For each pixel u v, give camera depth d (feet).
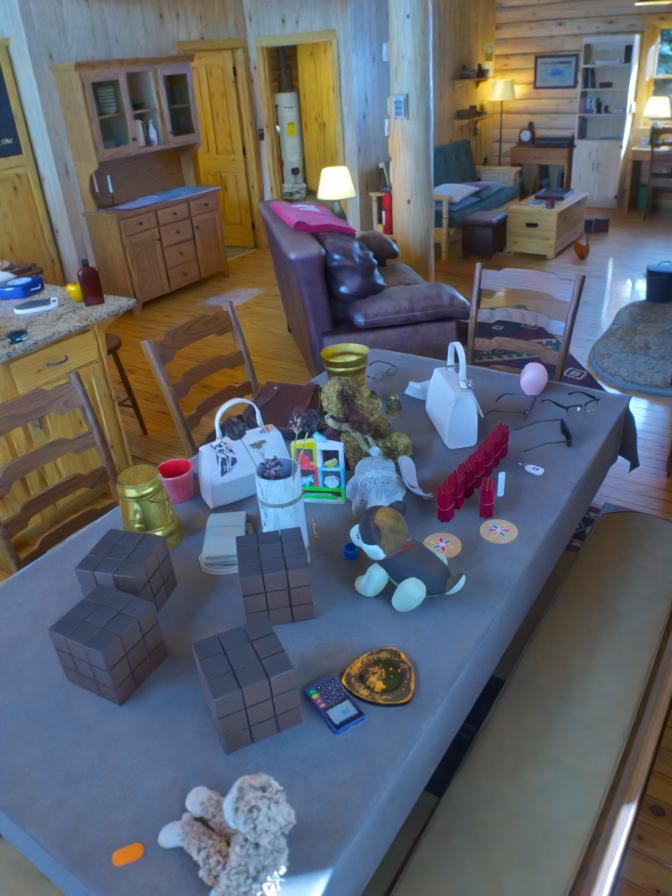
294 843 3.494
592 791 4.528
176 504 6.338
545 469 6.428
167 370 15.654
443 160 24.445
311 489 6.145
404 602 4.794
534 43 27.210
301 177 35.140
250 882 3.022
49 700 4.418
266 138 23.272
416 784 4.269
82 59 17.410
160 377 7.646
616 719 4.997
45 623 5.058
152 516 5.574
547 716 5.056
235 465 6.077
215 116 23.474
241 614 5.016
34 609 5.200
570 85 27.170
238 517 5.884
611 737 4.872
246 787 3.007
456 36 25.229
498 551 5.438
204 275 21.078
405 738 3.982
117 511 6.260
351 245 11.978
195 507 6.275
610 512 7.227
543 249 21.517
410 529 5.770
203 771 3.900
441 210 21.922
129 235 18.451
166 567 5.149
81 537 5.949
